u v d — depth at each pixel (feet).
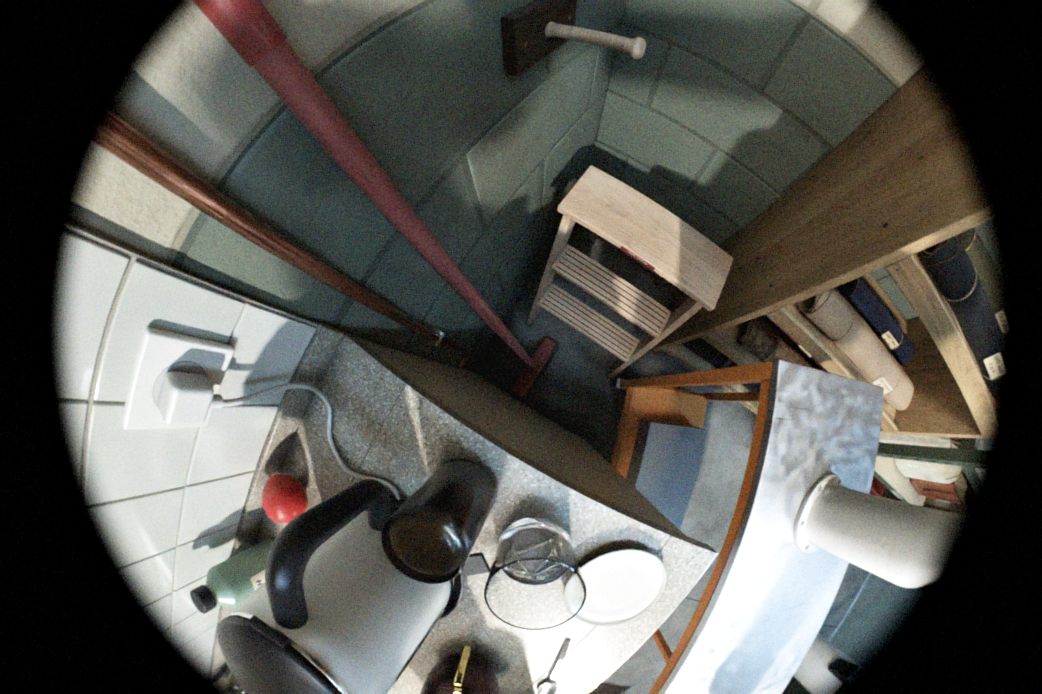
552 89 1.458
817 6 0.592
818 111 1.156
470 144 1.204
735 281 2.388
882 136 0.764
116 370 0.244
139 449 0.311
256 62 0.248
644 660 2.960
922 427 1.122
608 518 0.937
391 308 1.275
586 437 3.801
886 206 0.742
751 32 1.022
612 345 3.327
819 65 0.889
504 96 1.151
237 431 0.677
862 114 0.908
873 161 0.849
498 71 0.986
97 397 0.200
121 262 0.216
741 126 1.748
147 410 0.320
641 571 0.852
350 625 0.377
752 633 0.756
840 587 2.881
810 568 0.810
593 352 4.005
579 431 3.817
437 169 1.114
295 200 0.609
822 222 1.299
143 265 0.264
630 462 3.032
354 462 0.976
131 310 0.260
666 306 4.113
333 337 1.001
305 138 0.524
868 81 0.713
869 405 0.962
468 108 1.012
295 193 0.597
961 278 0.480
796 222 1.635
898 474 1.786
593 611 0.819
